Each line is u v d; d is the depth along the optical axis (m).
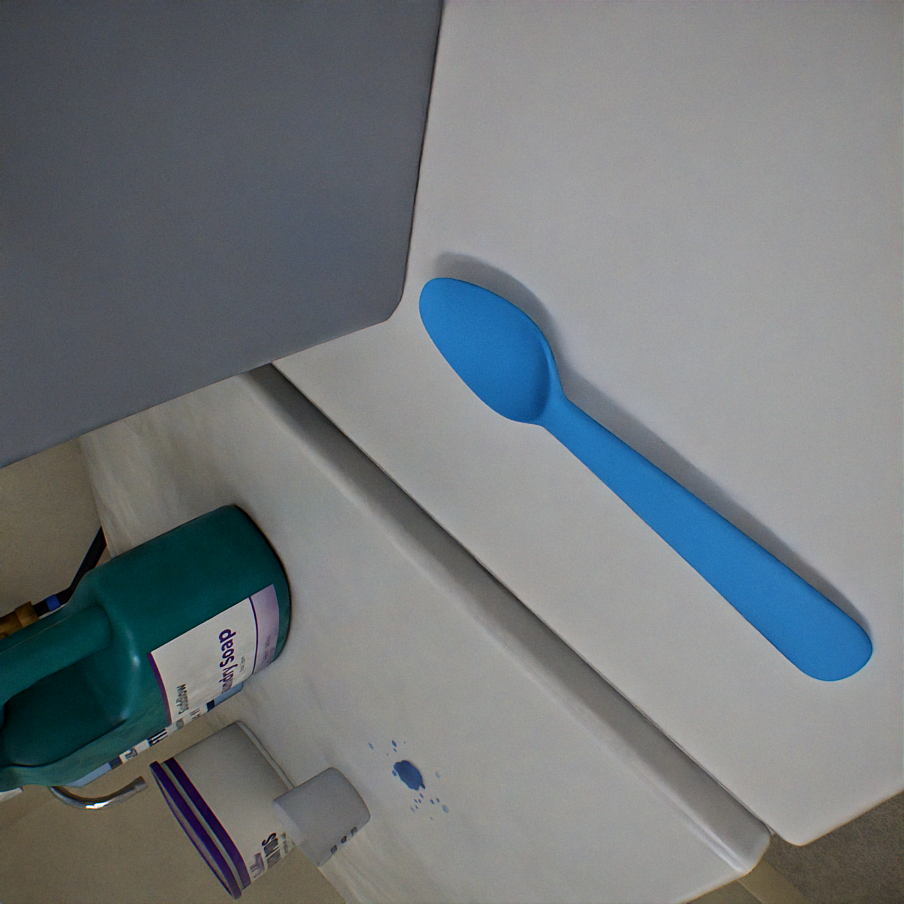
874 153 0.109
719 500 0.165
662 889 0.250
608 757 0.241
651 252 0.152
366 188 0.181
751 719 0.183
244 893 1.347
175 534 0.386
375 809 0.475
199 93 0.131
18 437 0.147
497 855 0.352
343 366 0.266
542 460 0.206
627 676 0.216
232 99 0.138
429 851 0.431
